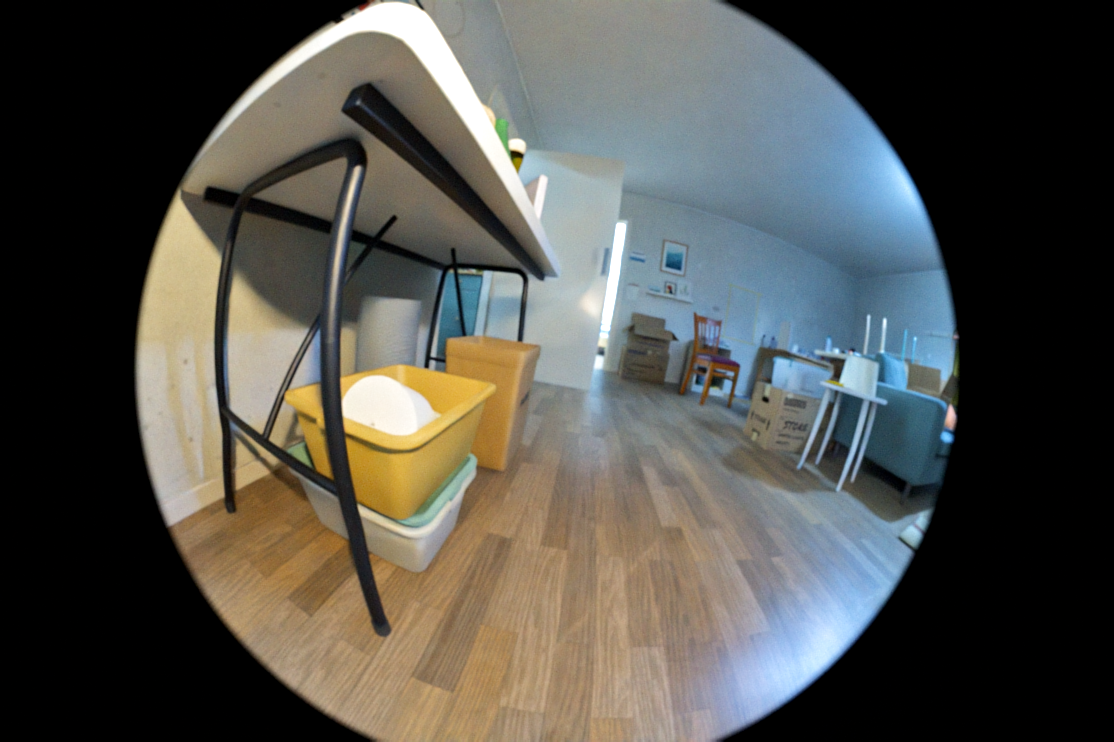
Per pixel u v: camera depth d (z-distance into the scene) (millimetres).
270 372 531
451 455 485
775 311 3314
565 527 671
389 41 85
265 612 184
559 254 2183
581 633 356
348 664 187
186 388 268
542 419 1488
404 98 161
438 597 386
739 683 194
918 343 1564
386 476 322
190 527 201
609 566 539
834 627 215
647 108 1621
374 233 690
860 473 1012
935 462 447
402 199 436
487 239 717
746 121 1319
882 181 877
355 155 205
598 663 290
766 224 2884
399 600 351
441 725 144
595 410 1810
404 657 242
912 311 1655
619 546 612
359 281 834
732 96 1123
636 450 1250
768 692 149
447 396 634
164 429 199
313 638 198
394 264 1004
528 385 1032
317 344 701
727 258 3325
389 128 180
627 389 2683
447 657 267
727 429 1773
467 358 845
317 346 703
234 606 149
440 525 474
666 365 3305
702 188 2682
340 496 265
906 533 344
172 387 228
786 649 226
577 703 213
